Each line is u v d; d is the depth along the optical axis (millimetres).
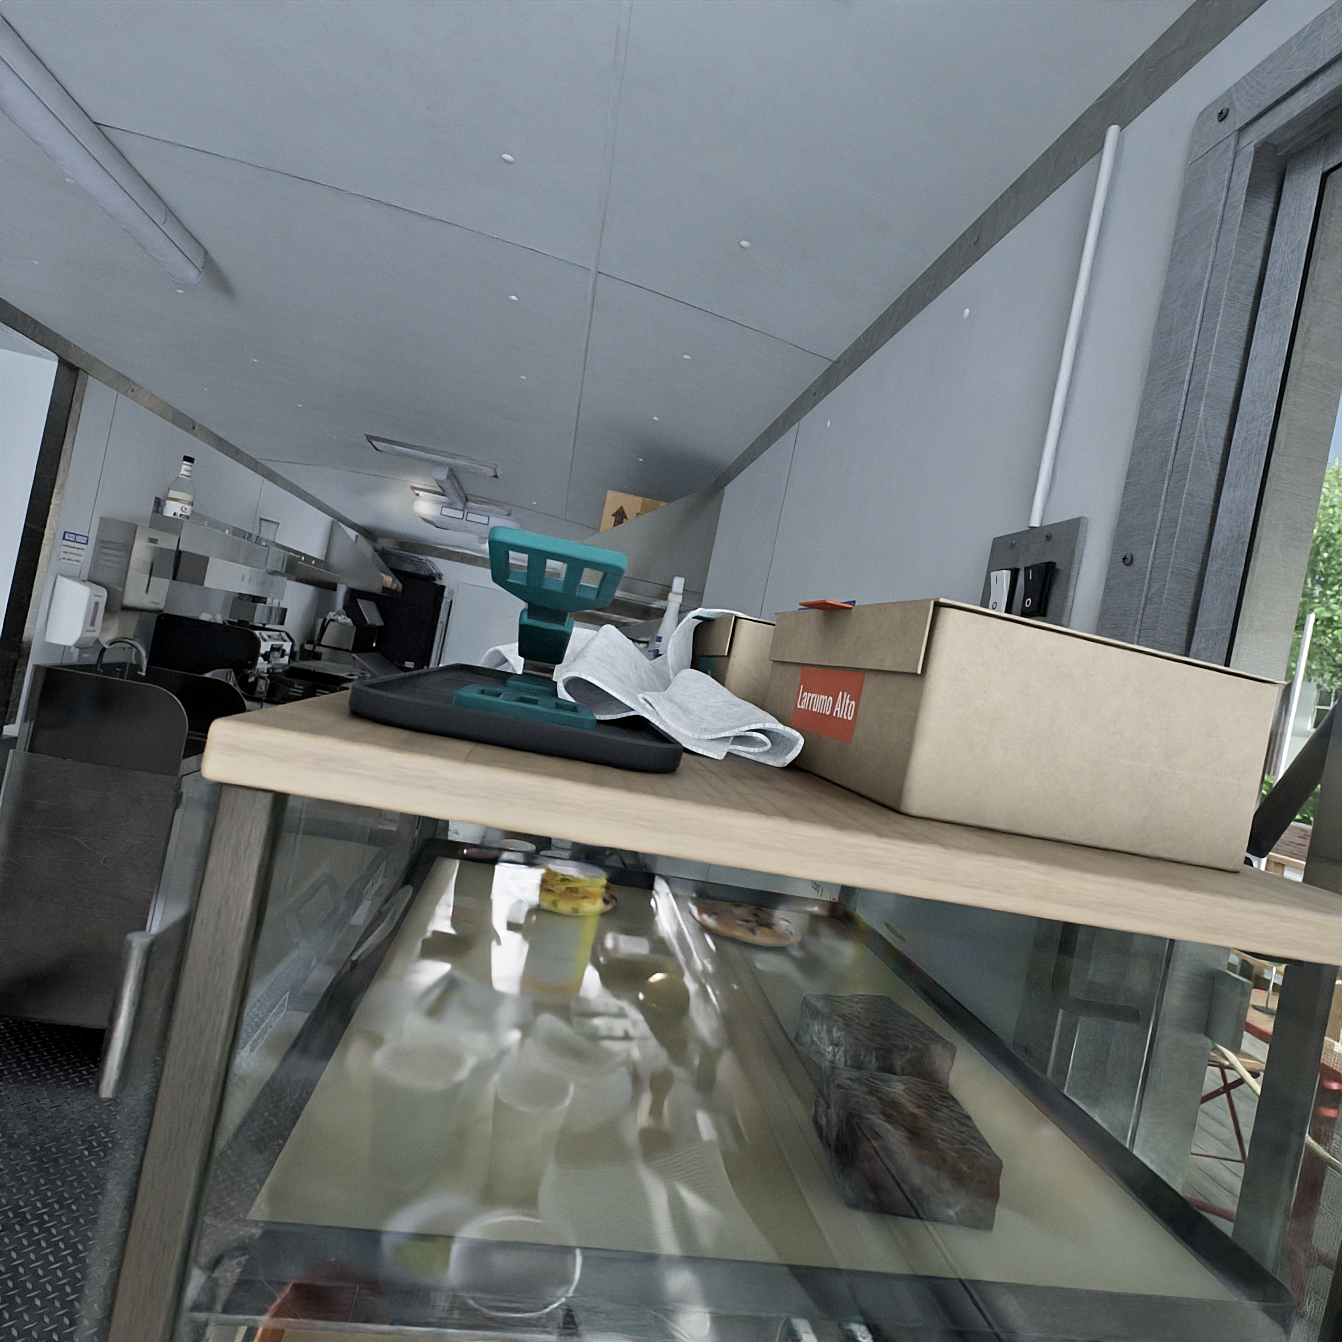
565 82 828
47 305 1862
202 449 2945
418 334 1683
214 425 2889
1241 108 493
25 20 913
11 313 1880
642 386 1656
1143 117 597
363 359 1929
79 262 1603
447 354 1768
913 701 280
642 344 1443
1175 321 513
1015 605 620
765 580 1438
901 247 937
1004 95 687
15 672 2157
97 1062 2258
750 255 1053
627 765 247
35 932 2239
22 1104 2030
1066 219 675
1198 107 538
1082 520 560
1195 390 487
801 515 1293
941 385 858
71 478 2227
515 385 1875
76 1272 1587
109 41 928
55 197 1344
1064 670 283
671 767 256
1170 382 506
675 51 748
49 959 2246
